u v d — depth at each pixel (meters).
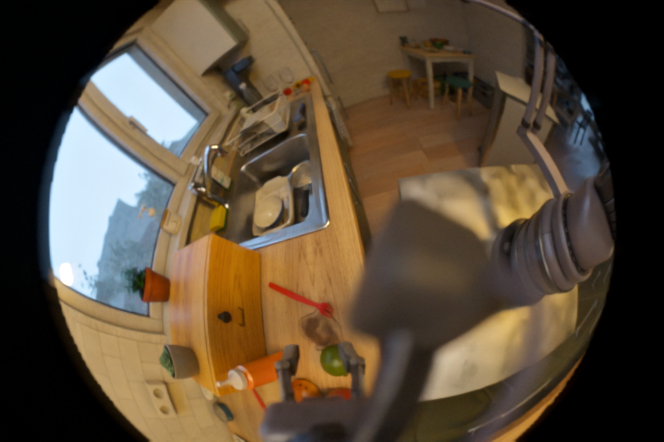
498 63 0.731
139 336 0.203
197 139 0.654
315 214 0.446
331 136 0.556
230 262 0.353
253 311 0.365
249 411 0.270
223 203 0.614
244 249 0.410
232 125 0.904
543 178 0.244
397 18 0.895
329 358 0.246
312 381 0.280
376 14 0.884
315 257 0.401
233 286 0.338
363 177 1.572
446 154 1.330
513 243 0.209
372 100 2.055
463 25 0.652
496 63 0.764
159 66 0.304
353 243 0.380
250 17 0.440
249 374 0.199
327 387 0.265
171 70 0.385
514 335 0.179
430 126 1.517
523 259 0.170
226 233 0.570
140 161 0.371
